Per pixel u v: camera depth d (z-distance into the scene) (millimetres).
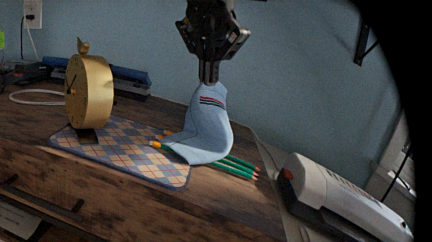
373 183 314
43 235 618
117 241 397
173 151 349
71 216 360
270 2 318
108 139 374
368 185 329
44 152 349
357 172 352
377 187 306
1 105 500
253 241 239
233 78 486
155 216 330
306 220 260
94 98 294
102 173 315
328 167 416
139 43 574
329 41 268
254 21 372
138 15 528
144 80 506
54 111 473
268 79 429
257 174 328
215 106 308
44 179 410
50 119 439
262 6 337
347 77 276
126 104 535
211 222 262
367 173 328
